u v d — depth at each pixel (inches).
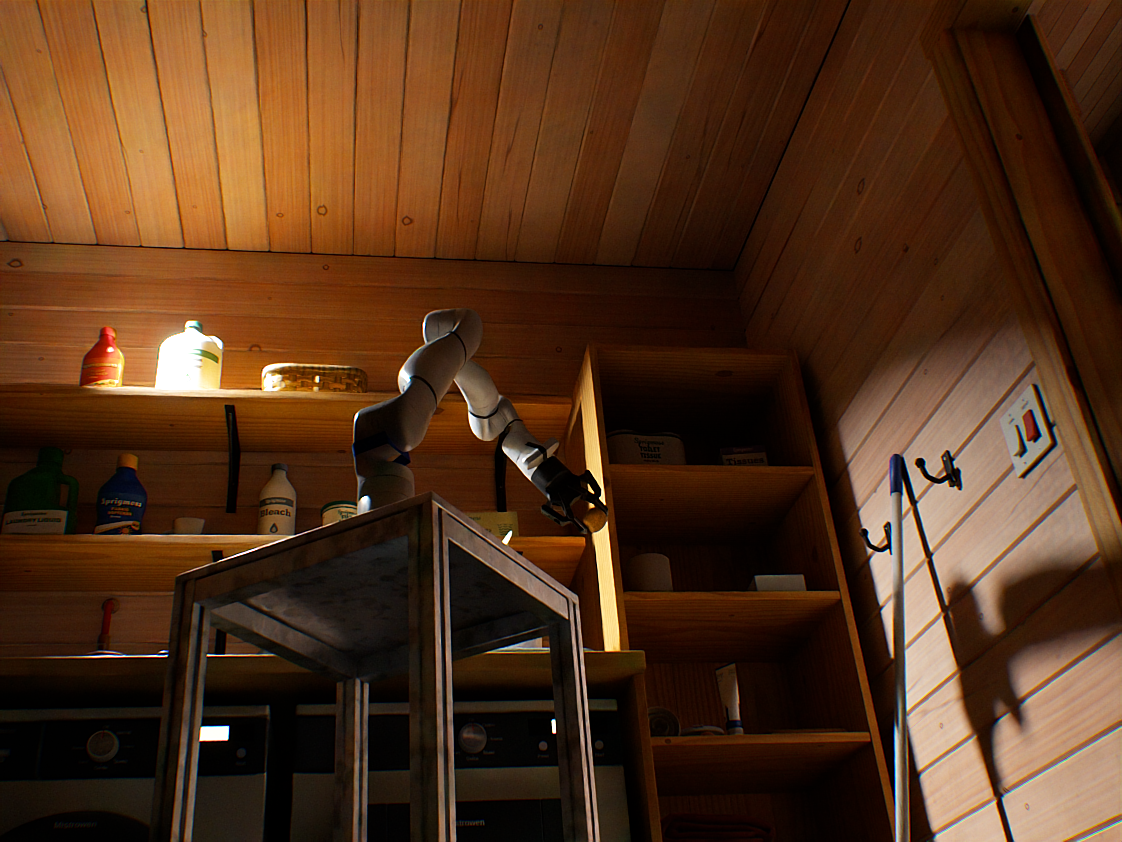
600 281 142.27
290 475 122.66
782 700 116.82
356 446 77.83
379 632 78.41
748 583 123.13
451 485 124.72
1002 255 84.25
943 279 93.91
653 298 142.04
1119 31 135.72
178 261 135.01
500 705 88.22
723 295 143.84
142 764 82.30
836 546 108.99
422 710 58.34
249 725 84.73
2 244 132.81
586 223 137.17
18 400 112.61
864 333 108.21
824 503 111.28
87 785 81.21
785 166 129.03
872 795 99.17
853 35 111.99
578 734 71.06
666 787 107.73
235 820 81.37
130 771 81.94
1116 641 71.89
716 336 140.33
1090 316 79.03
